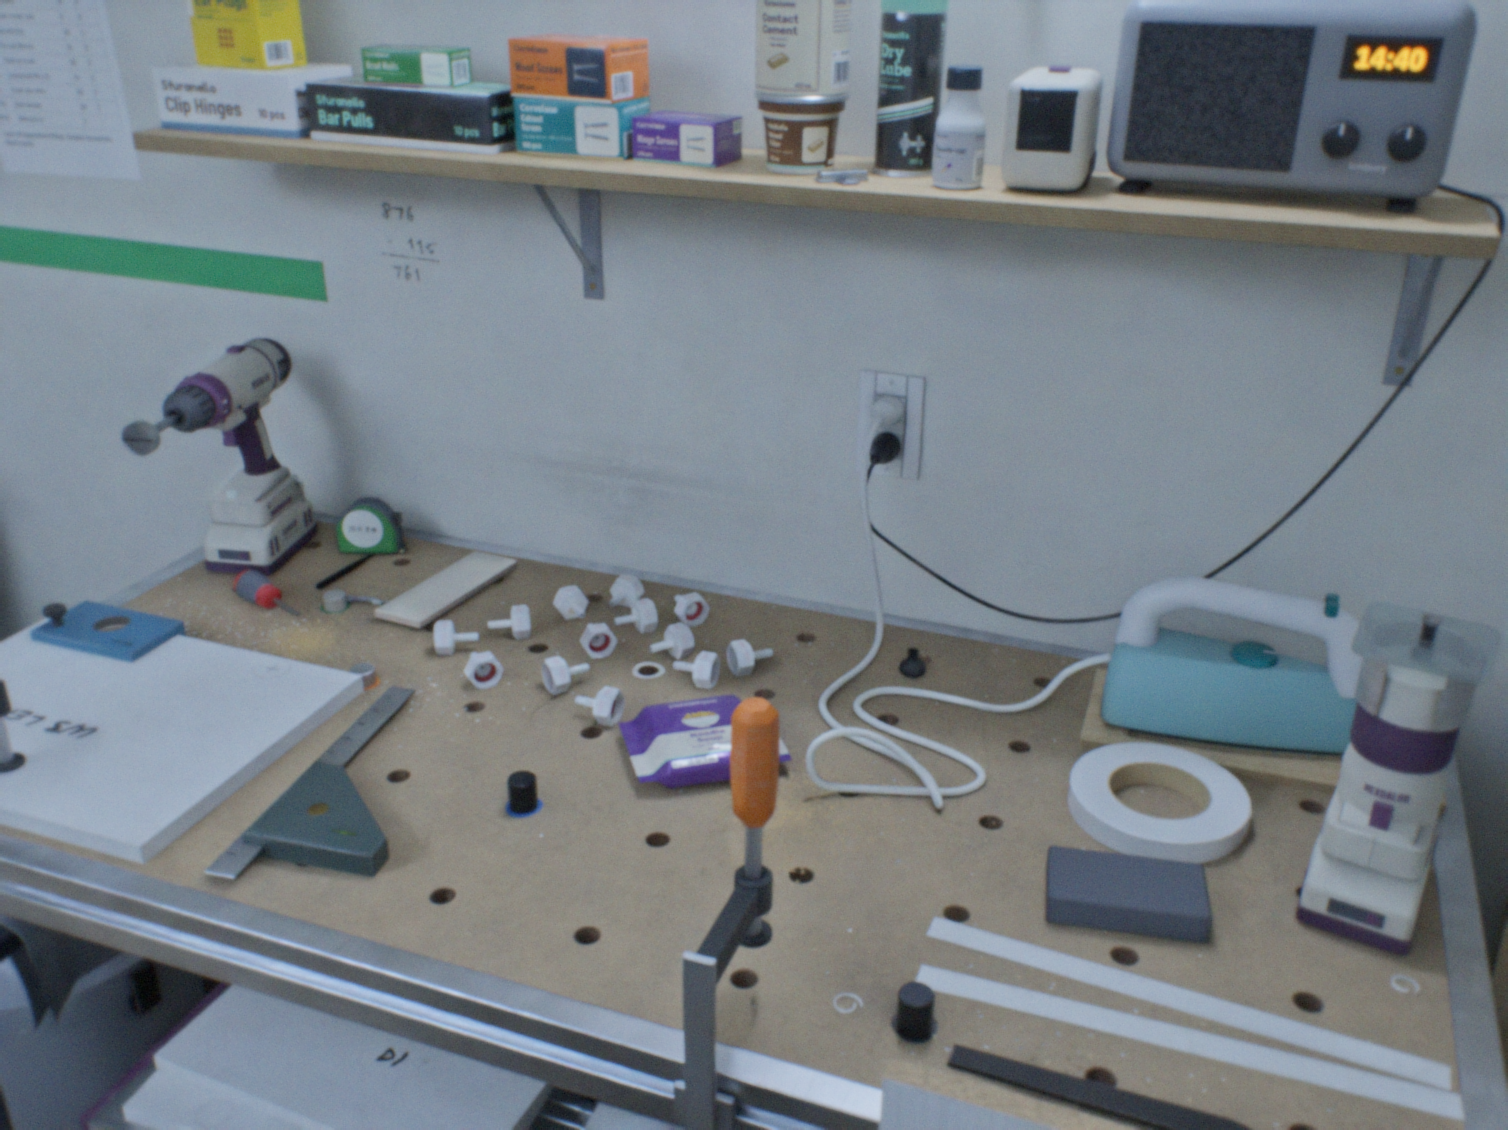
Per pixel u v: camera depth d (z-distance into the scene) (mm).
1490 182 1154
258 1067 1370
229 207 1630
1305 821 1179
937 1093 799
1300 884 1102
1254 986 996
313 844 1102
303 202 1589
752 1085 911
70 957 1470
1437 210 1100
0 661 1374
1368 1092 907
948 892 1088
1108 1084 926
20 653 1389
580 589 1571
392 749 1267
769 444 1497
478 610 1522
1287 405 1284
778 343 1445
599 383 1544
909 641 1465
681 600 1485
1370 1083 914
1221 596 1235
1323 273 1228
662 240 1445
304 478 1760
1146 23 1093
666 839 1155
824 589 1546
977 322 1359
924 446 1432
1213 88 1092
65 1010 1740
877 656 1435
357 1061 1377
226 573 1601
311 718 1289
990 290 1341
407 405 1653
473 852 1129
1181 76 1098
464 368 1602
